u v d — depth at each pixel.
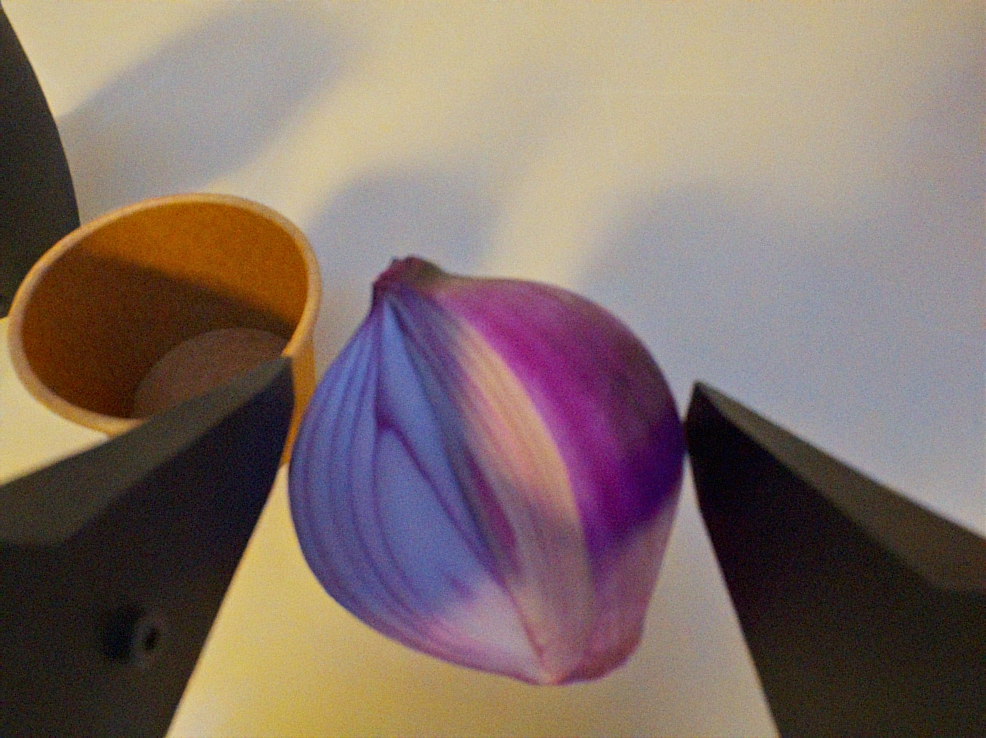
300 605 0.176
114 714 0.069
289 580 0.180
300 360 0.166
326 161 0.271
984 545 0.068
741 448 0.094
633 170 0.280
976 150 0.307
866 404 0.224
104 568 0.065
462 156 0.278
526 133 0.289
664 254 0.255
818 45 0.346
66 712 0.061
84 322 0.176
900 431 0.219
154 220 0.178
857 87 0.327
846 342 0.238
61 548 0.058
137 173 0.260
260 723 0.161
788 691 0.083
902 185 0.288
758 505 0.090
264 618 0.174
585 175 0.276
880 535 0.068
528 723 0.165
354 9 0.334
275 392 0.102
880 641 0.068
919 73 0.339
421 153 0.277
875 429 0.219
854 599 0.072
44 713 0.058
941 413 0.224
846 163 0.294
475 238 0.253
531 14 0.342
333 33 0.321
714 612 0.183
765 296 0.247
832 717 0.075
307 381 0.180
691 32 0.343
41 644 0.057
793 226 0.269
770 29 0.351
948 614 0.059
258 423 0.096
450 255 0.247
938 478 0.210
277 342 0.213
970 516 0.203
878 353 0.236
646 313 0.239
